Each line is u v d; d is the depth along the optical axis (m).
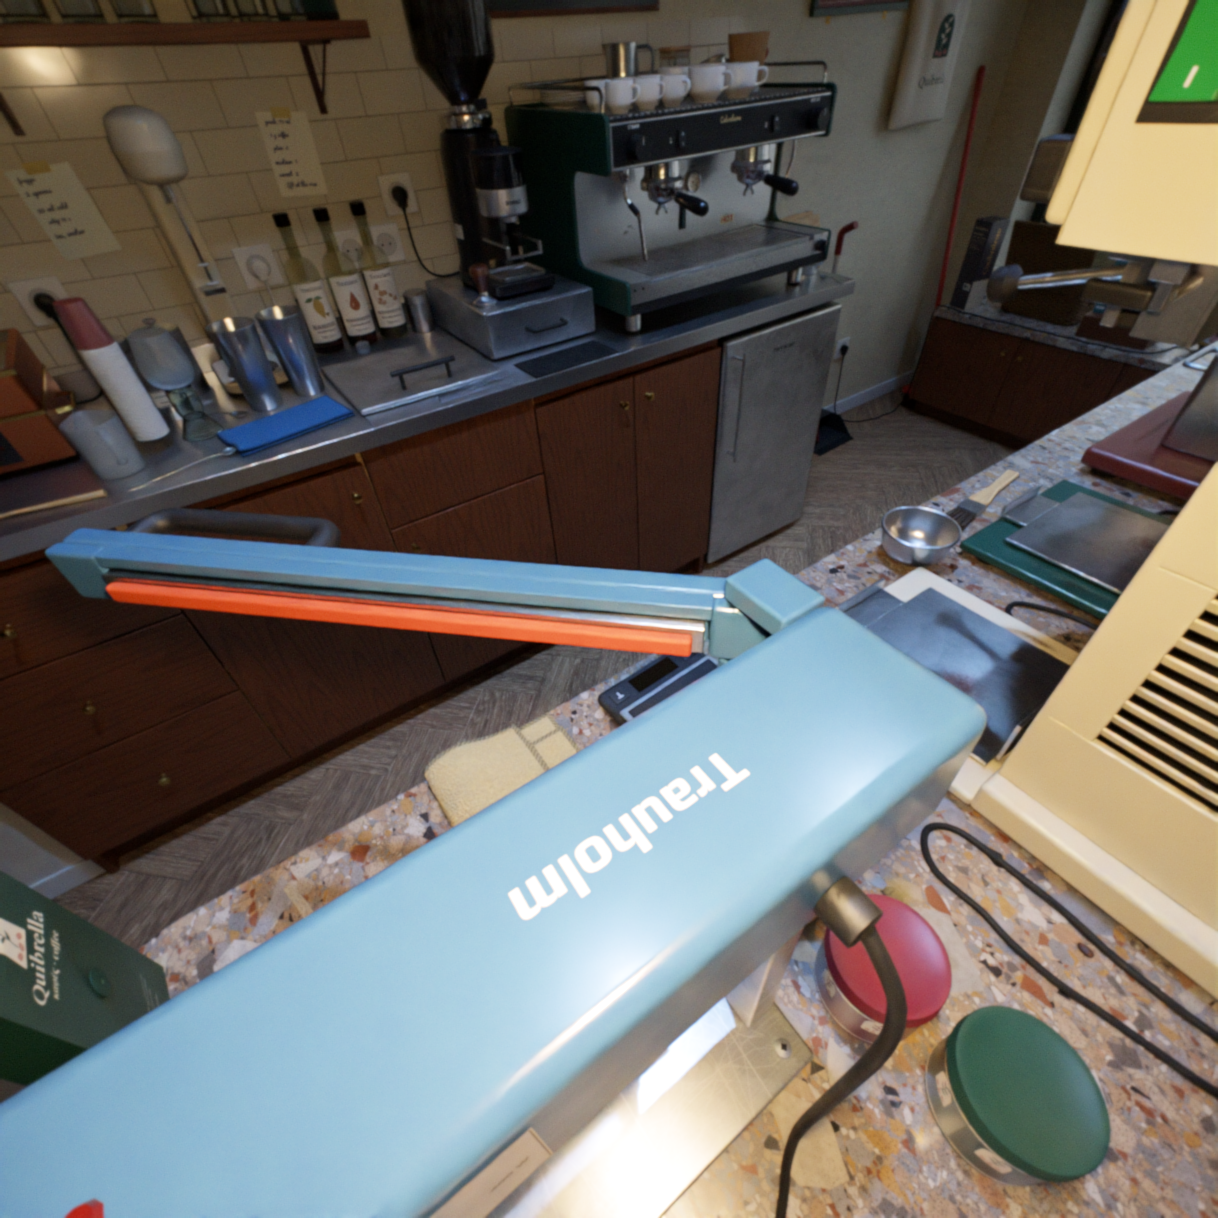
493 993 0.143
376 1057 0.135
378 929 0.154
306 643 1.466
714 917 0.153
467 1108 0.128
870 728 0.191
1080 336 2.446
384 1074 0.133
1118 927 0.466
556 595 0.270
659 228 1.691
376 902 0.159
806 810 0.172
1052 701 0.444
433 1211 0.126
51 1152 0.127
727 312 1.697
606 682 0.665
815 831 0.168
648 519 1.922
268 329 1.297
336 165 1.469
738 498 2.132
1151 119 0.284
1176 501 0.856
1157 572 0.357
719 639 0.270
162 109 1.270
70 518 1.064
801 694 0.202
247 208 1.420
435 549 1.529
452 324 1.630
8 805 1.283
